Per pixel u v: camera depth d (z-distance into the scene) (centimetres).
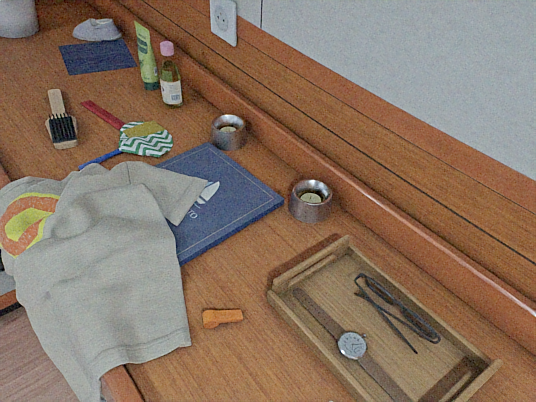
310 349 60.5
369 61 64.2
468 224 62.8
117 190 75.0
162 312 63.0
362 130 71.0
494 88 51.9
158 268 66.6
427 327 59.2
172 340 59.7
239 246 73.0
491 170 56.3
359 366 58.5
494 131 54.1
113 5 124.9
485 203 59.2
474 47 51.8
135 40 123.4
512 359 61.3
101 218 72.4
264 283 67.9
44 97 102.1
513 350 62.2
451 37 53.4
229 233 73.7
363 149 72.7
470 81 53.8
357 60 65.9
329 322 62.5
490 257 62.4
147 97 104.7
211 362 58.6
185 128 96.6
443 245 66.0
